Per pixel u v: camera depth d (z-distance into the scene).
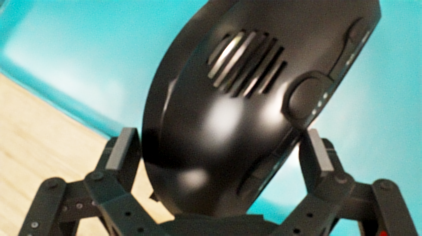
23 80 0.347
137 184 1.006
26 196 1.018
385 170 0.337
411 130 0.335
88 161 1.006
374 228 0.133
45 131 1.005
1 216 1.025
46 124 1.004
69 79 0.340
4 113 1.006
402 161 0.336
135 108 0.340
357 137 0.336
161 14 0.333
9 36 0.341
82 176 1.009
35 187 1.015
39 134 1.006
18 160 1.012
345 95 0.334
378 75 0.332
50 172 1.011
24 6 0.339
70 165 1.008
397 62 0.331
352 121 0.335
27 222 0.112
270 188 0.341
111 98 0.340
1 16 0.342
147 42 0.335
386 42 0.330
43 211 0.118
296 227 0.107
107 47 0.337
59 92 0.344
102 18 0.335
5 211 1.024
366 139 0.336
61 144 1.006
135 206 0.116
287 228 0.107
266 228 0.115
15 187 1.018
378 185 0.130
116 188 0.131
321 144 0.158
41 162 1.010
